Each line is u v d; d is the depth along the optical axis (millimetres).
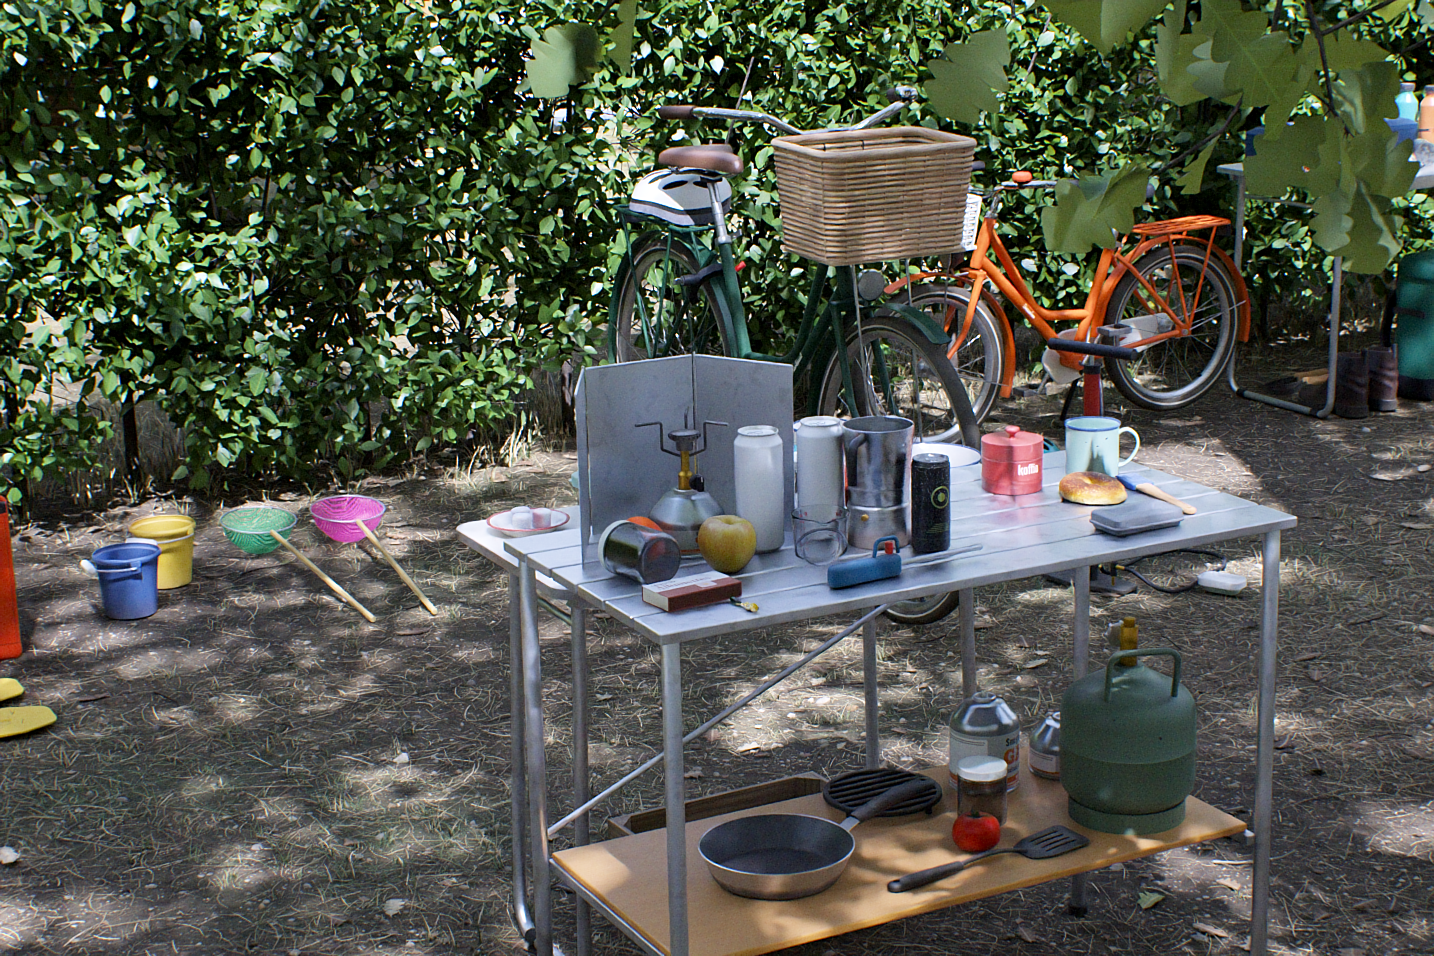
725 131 7339
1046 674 5197
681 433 3304
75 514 6678
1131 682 3532
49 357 6406
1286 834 4328
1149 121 8007
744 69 7141
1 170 6301
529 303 7058
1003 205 7708
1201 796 4501
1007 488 3586
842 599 3114
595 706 5058
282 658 5428
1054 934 3957
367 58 6440
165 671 5324
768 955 3913
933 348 5264
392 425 6953
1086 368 5663
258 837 4436
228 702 5155
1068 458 3674
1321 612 5535
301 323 6877
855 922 3279
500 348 7340
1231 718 4909
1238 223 7611
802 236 5357
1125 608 5627
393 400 6880
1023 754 3865
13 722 5002
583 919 3754
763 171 7578
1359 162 2487
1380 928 3948
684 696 5121
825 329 5685
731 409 3436
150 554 5799
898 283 6888
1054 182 6745
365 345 6736
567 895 4150
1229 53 2255
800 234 5368
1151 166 7738
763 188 7281
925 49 7542
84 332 6283
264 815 4525
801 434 3341
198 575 6074
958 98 2424
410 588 5924
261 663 5387
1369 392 7476
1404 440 7092
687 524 3296
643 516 3470
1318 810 4430
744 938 3238
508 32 6753
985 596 5744
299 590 5928
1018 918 4012
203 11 6298
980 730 3674
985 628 5512
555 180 6762
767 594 3143
